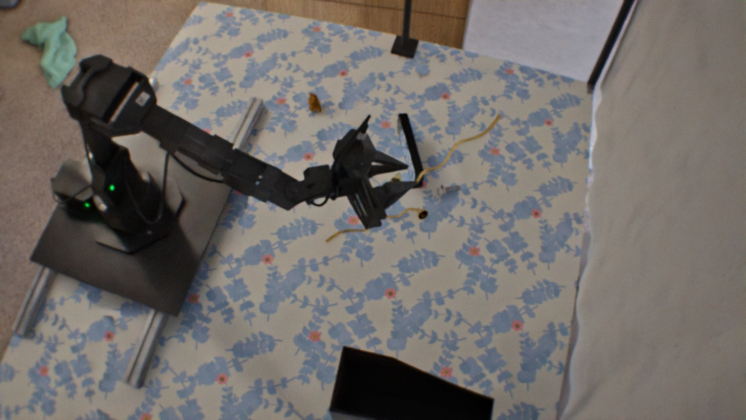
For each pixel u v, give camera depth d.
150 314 1.008
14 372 0.966
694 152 0.671
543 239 1.124
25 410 0.930
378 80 1.321
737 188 0.522
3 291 1.998
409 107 1.282
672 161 0.756
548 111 1.284
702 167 0.620
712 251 0.562
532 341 1.021
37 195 2.218
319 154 1.218
